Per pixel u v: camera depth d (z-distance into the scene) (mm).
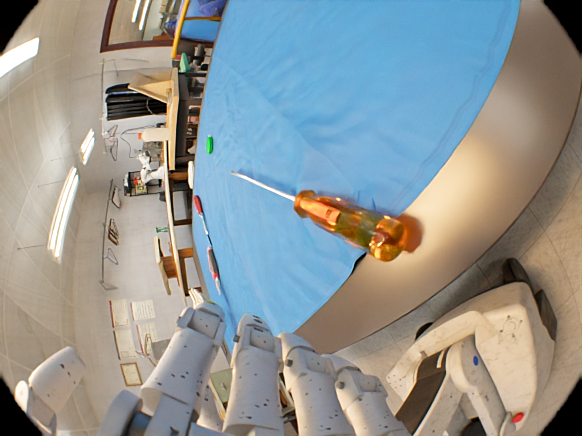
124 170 3421
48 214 1593
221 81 475
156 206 3716
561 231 294
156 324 2376
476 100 82
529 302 263
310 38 189
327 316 227
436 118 108
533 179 61
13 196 772
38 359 576
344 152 181
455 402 261
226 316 706
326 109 191
